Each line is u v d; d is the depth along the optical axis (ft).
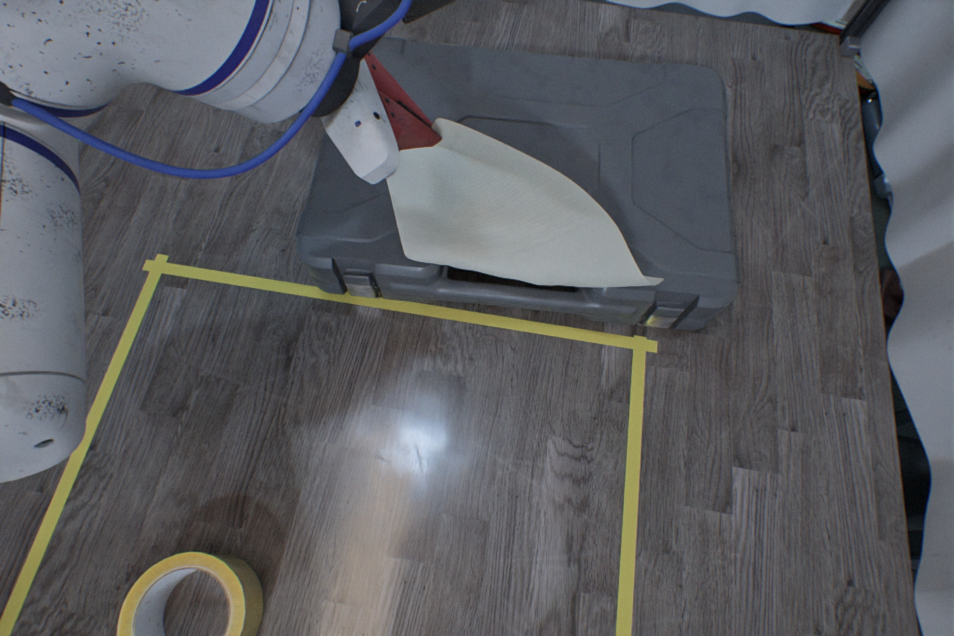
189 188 2.268
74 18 0.744
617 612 1.725
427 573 1.758
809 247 2.213
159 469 1.861
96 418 1.919
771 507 1.848
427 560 1.771
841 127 2.437
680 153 2.037
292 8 0.927
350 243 1.877
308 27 0.967
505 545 1.791
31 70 0.794
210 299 2.090
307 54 0.986
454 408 1.953
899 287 4.304
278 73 0.967
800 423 1.953
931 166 2.115
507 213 1.865
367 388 1.974
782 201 2.291
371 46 1.140
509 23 2.634
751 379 2.009
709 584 1.759
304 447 1.895
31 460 0.784
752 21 6.479
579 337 2.056
